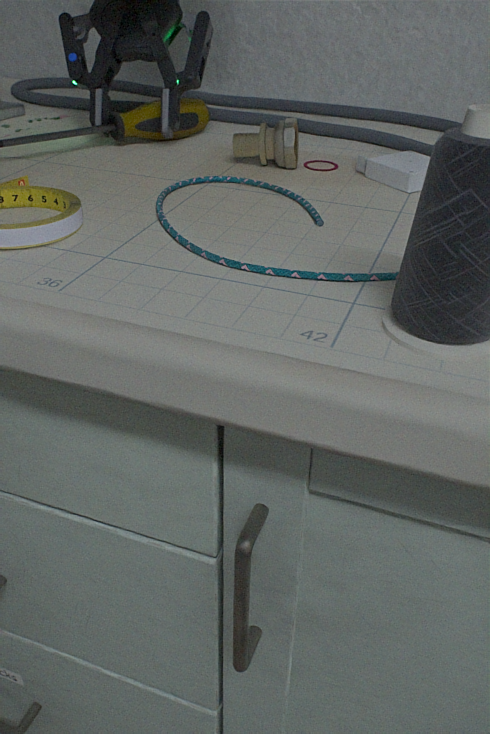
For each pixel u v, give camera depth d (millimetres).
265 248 408
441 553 373
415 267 298
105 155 573
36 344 335
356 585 412
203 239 418
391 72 724
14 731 633
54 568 516
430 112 731
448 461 283
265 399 301
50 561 513
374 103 747
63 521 478
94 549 483
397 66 719
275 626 453
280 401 298
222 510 427
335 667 463
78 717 642
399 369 295
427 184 285
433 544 372
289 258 396
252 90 788
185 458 398
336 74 745
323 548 405
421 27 692
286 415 301
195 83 580
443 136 278
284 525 398
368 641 436
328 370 294
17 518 498
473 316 294
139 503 437
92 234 421
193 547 440
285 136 529
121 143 608
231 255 398
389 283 370
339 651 452
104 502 449
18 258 387
